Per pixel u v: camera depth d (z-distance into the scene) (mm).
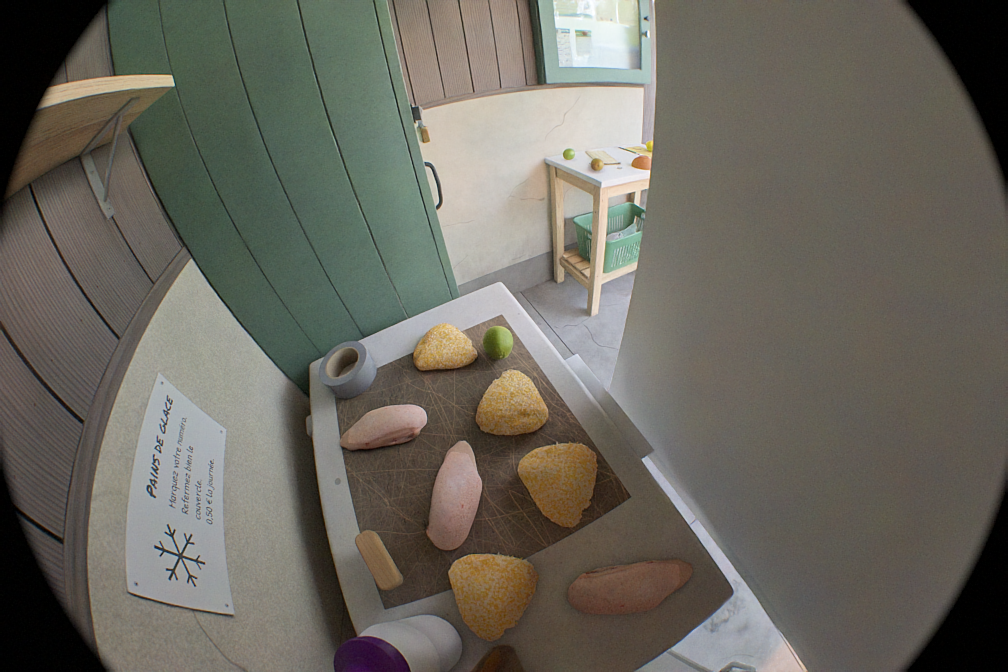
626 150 1493
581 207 1789
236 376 457
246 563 258
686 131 232
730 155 204
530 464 421
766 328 247
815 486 213
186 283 361
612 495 401
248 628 178
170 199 297
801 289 194
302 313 594
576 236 1929
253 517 333
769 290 229
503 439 486
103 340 152
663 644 237
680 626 249
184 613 108
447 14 798
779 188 176
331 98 362
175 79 174
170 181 279
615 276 1708
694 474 450
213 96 243
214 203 359
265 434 483
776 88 127
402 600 320
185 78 186
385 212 550
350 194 493
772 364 252
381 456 483
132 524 112
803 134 130
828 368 185
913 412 95
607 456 444
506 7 844
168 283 307
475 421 513
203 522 223
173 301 316
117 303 185
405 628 213
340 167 451
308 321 614
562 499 382
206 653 92
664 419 487
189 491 227
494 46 971
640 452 457
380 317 703
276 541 352
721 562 832
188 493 223
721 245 263
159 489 177
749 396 295
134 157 196
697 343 354
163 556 131
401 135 464
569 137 1435
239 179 363
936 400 71
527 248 1827
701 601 266
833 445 188
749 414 302
